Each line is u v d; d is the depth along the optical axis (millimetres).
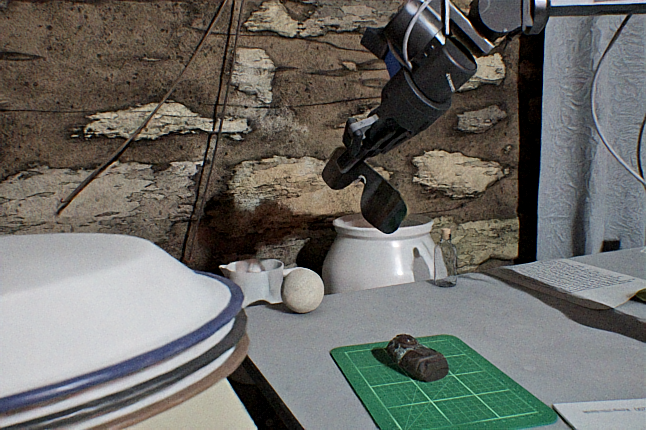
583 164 1456
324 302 941
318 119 1310
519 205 1570
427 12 629
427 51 642
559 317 843
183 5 1163
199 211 1163
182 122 1171
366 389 626
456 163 1452
